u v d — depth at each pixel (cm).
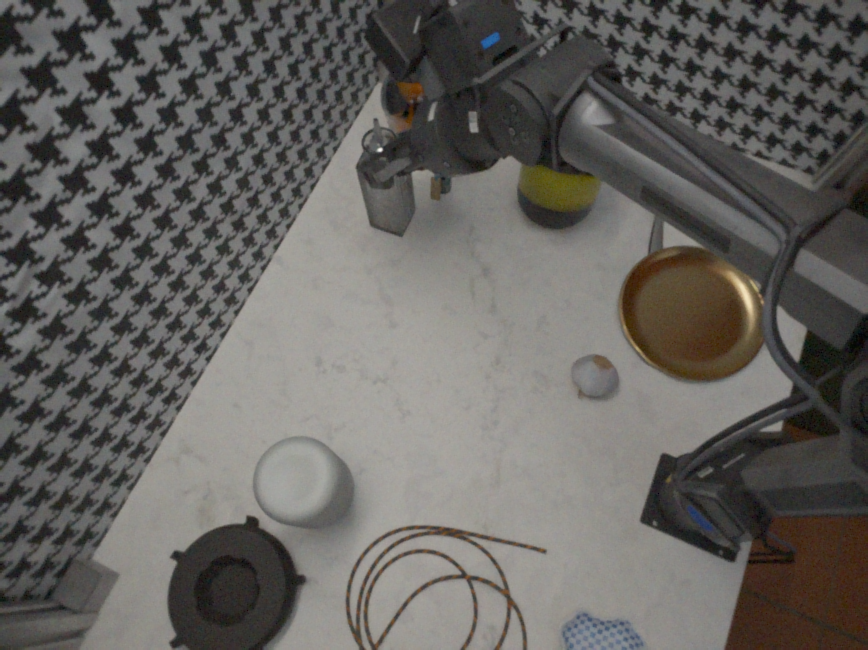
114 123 45.1
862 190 127.3
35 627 53.0
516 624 60.9
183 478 66.9
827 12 59.9
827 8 59.6
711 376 68.2
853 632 139.3
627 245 75.4
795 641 139.0
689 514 53.7
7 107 37.0
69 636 59.9
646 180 34.1
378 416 68.7
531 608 61.3
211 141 56.3
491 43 42.1
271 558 60.2
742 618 140.9
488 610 61.4
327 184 79.8
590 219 76.9
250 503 65.8
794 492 40.7
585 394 68.3
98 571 60.6
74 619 58.3
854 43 61.5
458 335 71.9
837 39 61.8
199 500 66.0
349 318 73.0
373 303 73.6
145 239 53.1
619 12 69.3
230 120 57.8
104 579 60.9
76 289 47.8
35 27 36.8
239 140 60.3
